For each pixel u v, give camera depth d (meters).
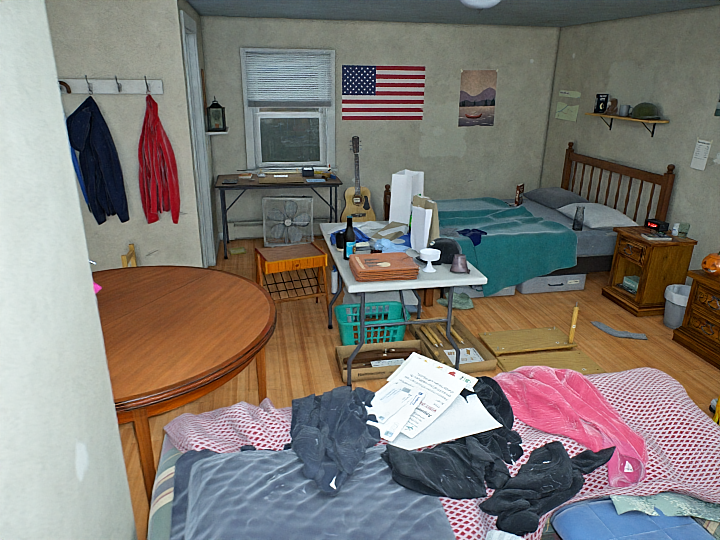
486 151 6.125
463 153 6.080
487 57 5.761
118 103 3.588
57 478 0.828
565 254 4.393
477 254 4.247
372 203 6.075
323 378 3.253
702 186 4.068
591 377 1.878
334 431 1.520
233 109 5.445
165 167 3.739
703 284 3.510
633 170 4.704
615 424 1.615
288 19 5.258
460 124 5.951
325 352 3.554
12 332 0.702
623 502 1.454
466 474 1.398
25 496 0.700
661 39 4.390
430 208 3.215
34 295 0.794
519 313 4.171
